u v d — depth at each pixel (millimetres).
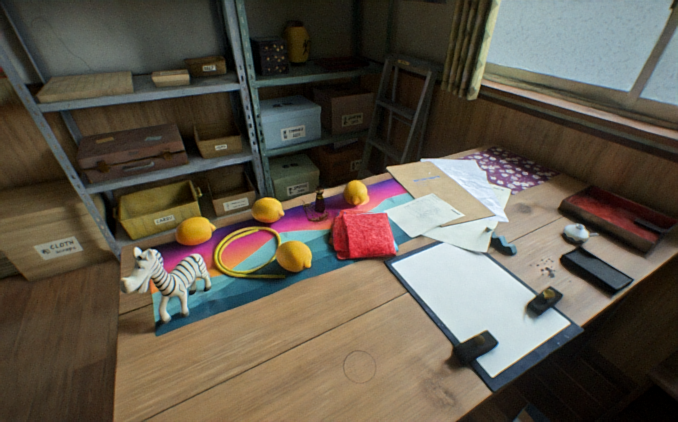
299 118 1857
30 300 1543
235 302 686
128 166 1543
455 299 697
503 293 713
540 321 654
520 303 691
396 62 1896
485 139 1489
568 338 624
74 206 1546
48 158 1661
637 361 1174
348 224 857
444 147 1740
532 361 584
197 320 647
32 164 1641
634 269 786
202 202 2090
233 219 933
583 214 937
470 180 1137
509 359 585
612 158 1063
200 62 1616
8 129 1525
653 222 940
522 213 979
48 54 1459
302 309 675
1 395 1186
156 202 1992
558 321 654
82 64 1535
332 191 1070
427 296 703
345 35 2105
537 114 1241
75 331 1409
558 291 695
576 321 660
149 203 1973
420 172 1179
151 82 1541
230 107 1981
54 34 1435
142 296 697
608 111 1094
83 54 1518
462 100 1543
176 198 2047
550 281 750
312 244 844
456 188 1082
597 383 1252
